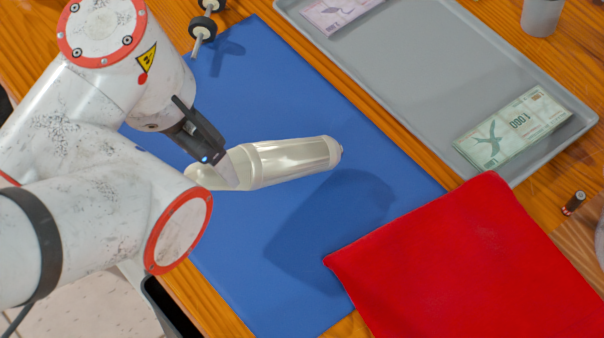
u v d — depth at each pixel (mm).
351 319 1066
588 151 1196
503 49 1291
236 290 1087
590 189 1163
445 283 1083
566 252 1111
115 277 1973
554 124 1202
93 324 1911
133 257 722
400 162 1187
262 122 1226
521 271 1087
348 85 1263
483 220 1123
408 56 1288
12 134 753
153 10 1348
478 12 1338
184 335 1851
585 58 1287
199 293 1087
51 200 632
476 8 1342
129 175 707
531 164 1183
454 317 1056
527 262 1094
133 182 703
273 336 1053
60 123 752
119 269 1984
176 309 1766
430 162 1189
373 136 1211
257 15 1336
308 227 1134
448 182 1171
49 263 609
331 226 1135
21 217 602
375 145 1203
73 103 757
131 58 760
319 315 1067
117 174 700
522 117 1209
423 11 1337
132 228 688
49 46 1311
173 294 1094
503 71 1272
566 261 1084
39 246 604
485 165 1166
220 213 1147
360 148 1200
